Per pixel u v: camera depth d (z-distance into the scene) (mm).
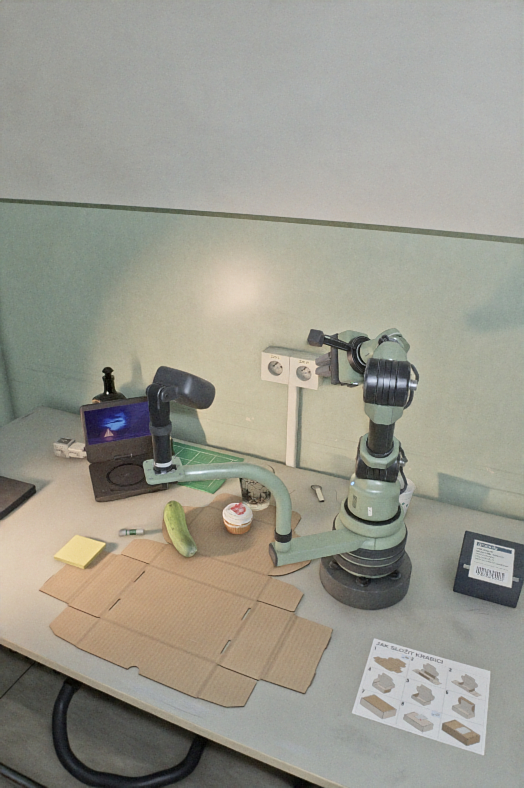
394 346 861
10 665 1791
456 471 1376
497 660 980
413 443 1394
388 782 790
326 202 1254
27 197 1574
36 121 1468
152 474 905
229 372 1529
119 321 1611
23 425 1722
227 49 1209
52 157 1491
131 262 1519
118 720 1633
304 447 1525
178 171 1365
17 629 1028
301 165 1244
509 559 1103
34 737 1575
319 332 1018
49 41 1365
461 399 1303
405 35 1068
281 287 1375
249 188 1311
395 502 1047
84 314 1652
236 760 1532
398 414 856
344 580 1091
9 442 1630
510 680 943
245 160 1290
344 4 1088
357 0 1076
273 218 1316
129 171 1417
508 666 968
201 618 1060
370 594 1067
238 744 845
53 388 1822
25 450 1592
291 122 1217
